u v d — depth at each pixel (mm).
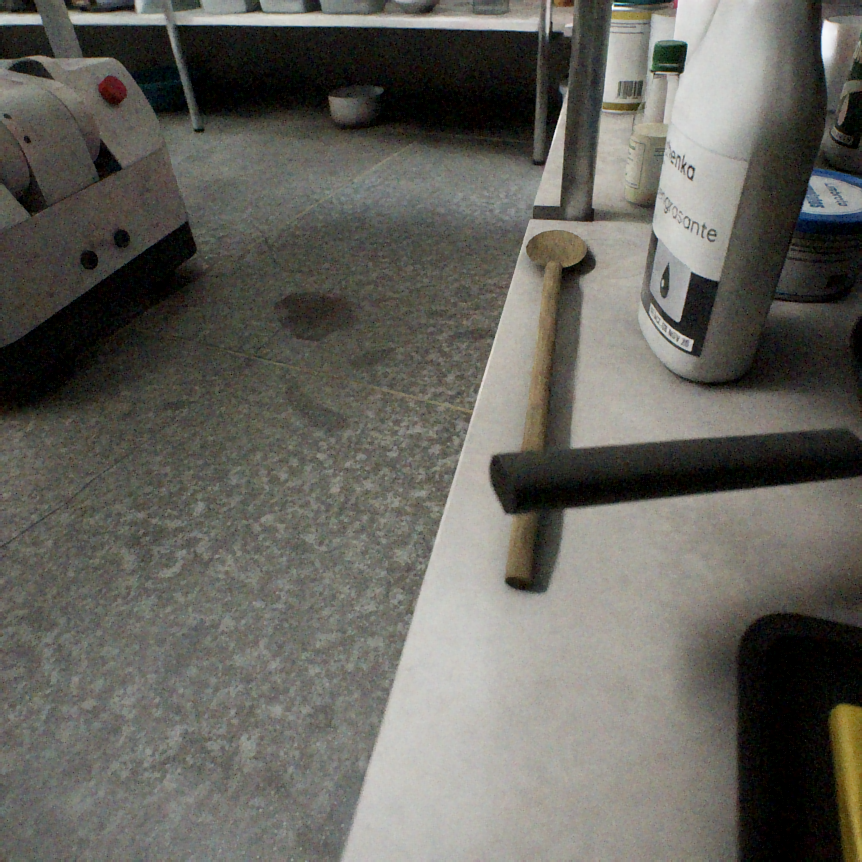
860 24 794
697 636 252
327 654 614
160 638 634
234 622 645
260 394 940
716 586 269
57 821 507
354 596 664
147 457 844
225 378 976
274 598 665
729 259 322
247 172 1724
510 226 1369
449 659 249
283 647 621
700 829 199
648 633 254
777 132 281
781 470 237
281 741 551
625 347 410
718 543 286
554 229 555
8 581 695
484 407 368
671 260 355
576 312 446
